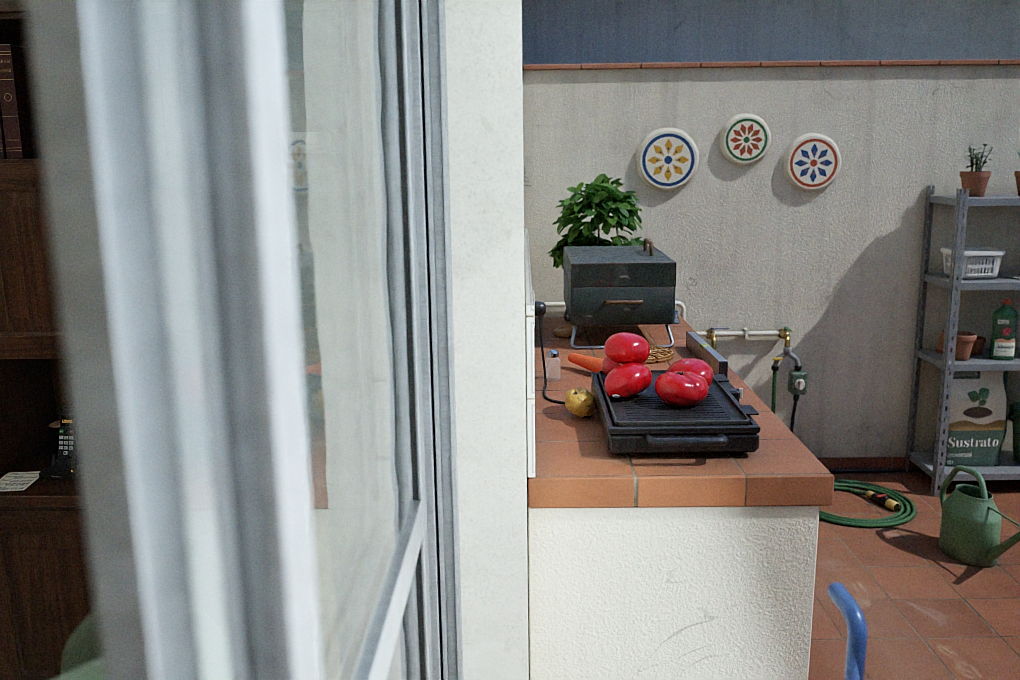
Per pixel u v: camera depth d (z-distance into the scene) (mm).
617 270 2625
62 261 340
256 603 451
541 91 3781
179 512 403
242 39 375
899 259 3895
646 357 1931
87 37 323
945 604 2891
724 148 3791
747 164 3809
